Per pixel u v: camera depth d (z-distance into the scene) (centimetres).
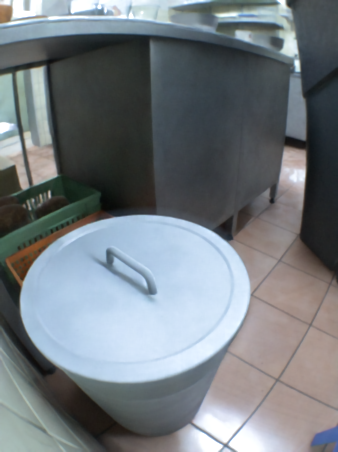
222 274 36.5
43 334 27.2
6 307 47.7
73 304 31.9
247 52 77.7
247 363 69.4
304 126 225.7
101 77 67.8
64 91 84.3
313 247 107.5
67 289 34.1
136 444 48.7
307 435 46.0
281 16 206.4
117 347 26.8
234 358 71.1
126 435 50.9
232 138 90.1
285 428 49.5
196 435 51.1
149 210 76.3
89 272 37.1
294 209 144.6
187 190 81.5
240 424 52.7
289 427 49.5
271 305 88.0
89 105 77.3
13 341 52.0
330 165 86.9
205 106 72.8
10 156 259.0
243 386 62.8
